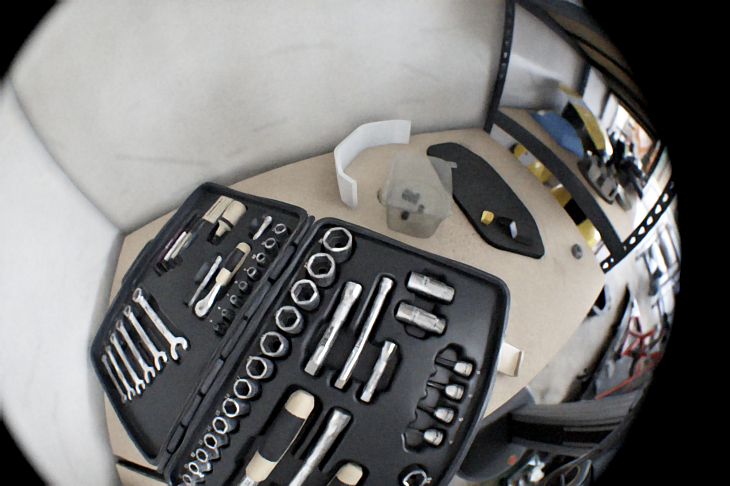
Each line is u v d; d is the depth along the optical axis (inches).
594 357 20.29
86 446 4.33
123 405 8.07
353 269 11.22
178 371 9.43
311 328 9.90
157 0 4.46
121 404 8.03
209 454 6.23
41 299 6.51
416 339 8.77
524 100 16.81
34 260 6.37
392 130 17.80
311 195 16.50
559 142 12.07
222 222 14.27
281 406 8.52
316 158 19.20
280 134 17.40
